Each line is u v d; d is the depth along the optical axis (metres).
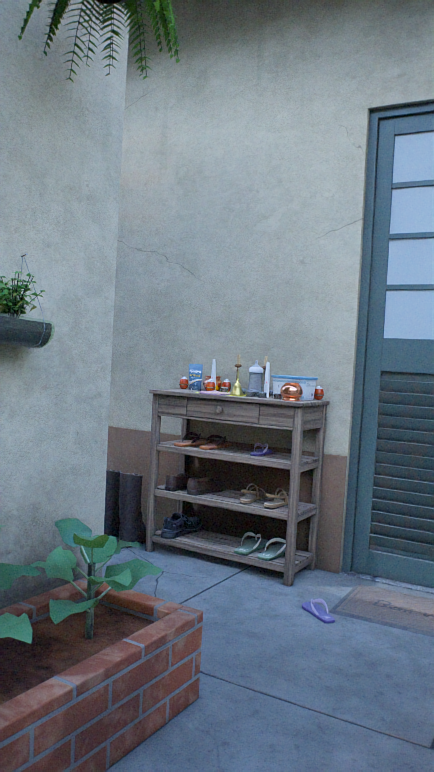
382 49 2.809
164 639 1.605
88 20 1.679
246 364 3.183
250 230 3.163
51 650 1.569
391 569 2.868
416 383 2.804
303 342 3.026
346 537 2.957
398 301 2.854
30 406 1.750
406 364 2.825
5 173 1.617
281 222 3.076
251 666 1.992
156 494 3.096
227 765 1.484
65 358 1.854
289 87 3.045
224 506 2.901
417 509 2.810
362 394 2.921
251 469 3.162
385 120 2.857
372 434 2.908
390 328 2.874
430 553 2.792
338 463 2.930
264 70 3.112
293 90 3.034
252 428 3.170
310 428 2.818
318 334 2.986
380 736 1.632
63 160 1.788
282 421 2.748
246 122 3.167
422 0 2.714
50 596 1.805
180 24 3.363
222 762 1.494
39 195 1.722
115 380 3.613
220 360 3.260
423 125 2.770
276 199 3.088
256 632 2.250
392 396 2.864
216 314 3.269
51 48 1.715
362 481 2.934
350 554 2.948
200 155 3.307
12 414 1.696
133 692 1.505
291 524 2.728
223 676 1.918
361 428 2.943
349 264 2.905
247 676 1.926
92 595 1.645
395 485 2.867
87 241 1.898
